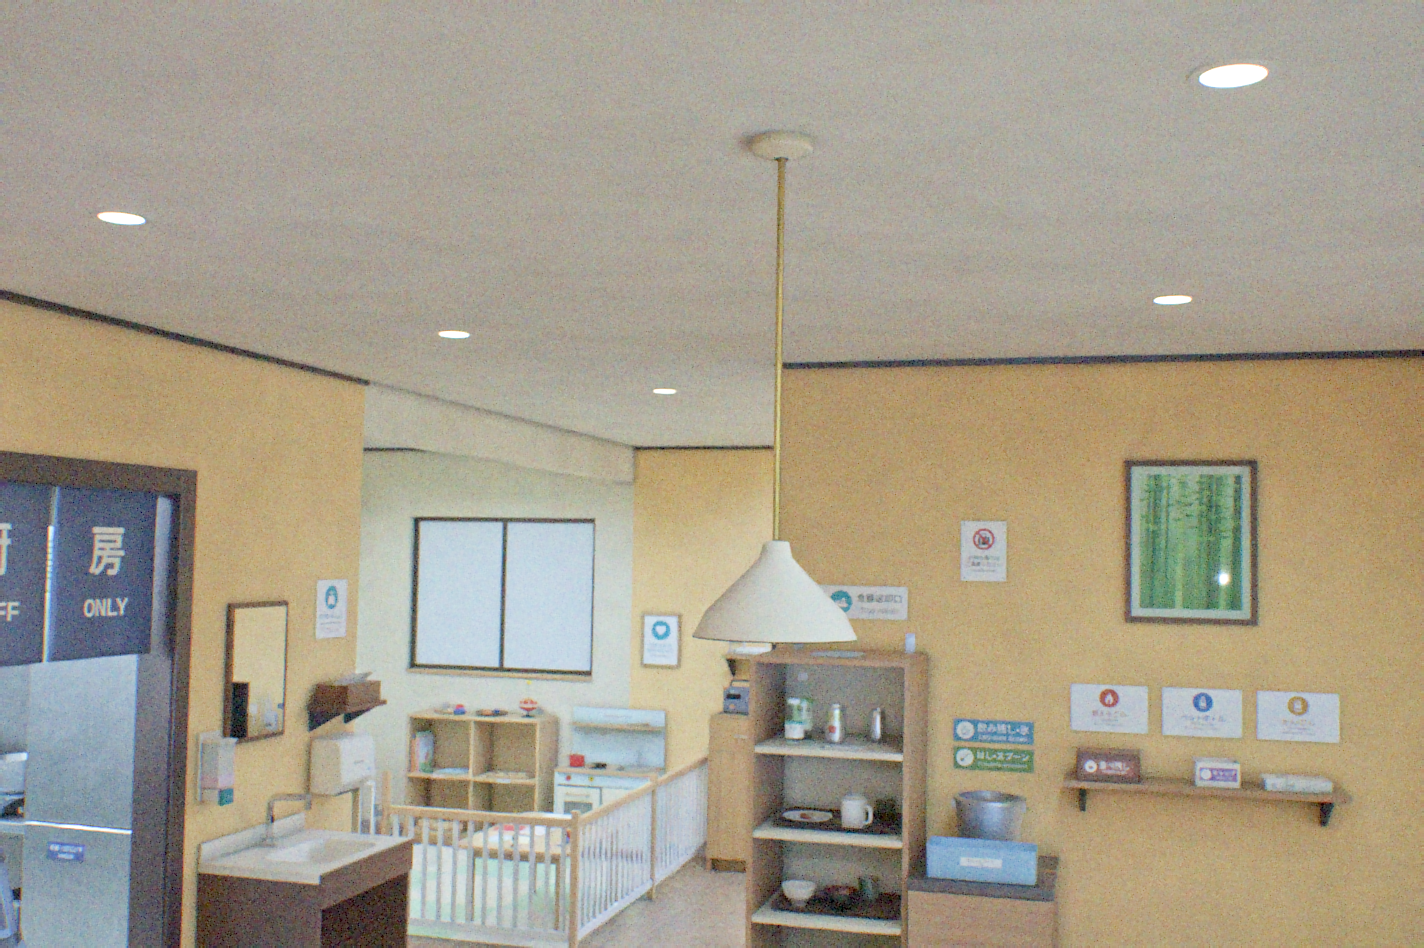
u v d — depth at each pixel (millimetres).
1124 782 4215
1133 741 4367
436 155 2315
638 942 6433
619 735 8487
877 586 4622
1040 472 4497
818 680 4638
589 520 8707
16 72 1932
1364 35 1710
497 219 2758
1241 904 4250
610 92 1983
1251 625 4291
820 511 4690
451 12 1696
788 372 4751
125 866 4719
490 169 2396
